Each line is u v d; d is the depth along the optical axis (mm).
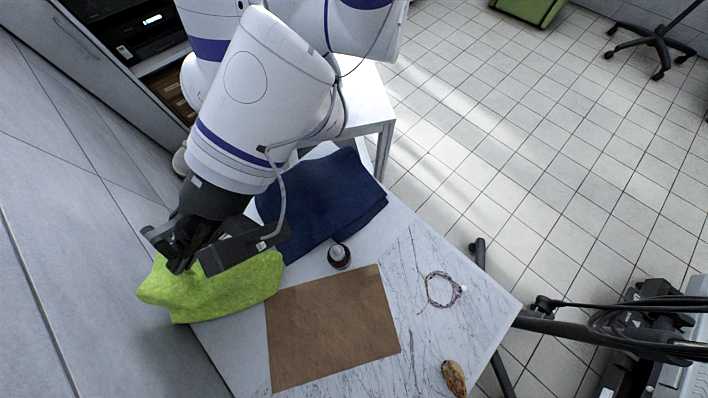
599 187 1362
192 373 329
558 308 1094
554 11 1834
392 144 1472
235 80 200
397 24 480
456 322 397
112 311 300
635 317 948
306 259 438
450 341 385
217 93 208
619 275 1158
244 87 200
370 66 779
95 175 516
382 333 388
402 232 462
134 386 254
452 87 1688
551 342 1036
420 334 389
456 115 1578
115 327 287
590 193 1345
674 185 1374
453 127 1535
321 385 359
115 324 290
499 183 1365
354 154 511
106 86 973
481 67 1780
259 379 362
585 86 1708
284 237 316
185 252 293
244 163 229
